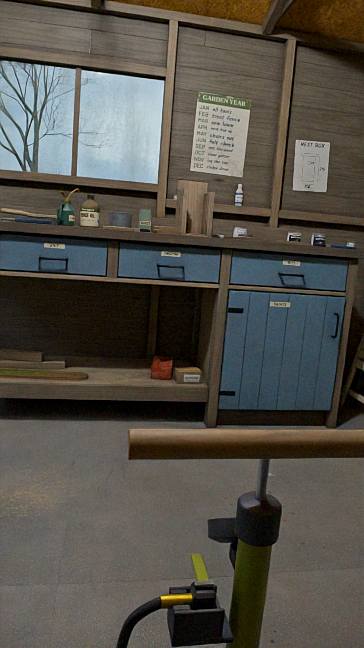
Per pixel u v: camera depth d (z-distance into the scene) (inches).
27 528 53.89
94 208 90.04
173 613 16.75
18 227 75.46
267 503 16.78
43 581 45.75
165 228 81.96
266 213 104.32
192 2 92.48
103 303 103.60
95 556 50.11
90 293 102.74
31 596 43.67
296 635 41.49
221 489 66.26
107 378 88.34
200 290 101.85
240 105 100.95
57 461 70.60
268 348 86.88
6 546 50.43
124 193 100.23
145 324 105.99
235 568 17.46
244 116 101.50
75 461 71.08
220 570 49.45
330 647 40.39
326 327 88.10
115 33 94.34
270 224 104.90
